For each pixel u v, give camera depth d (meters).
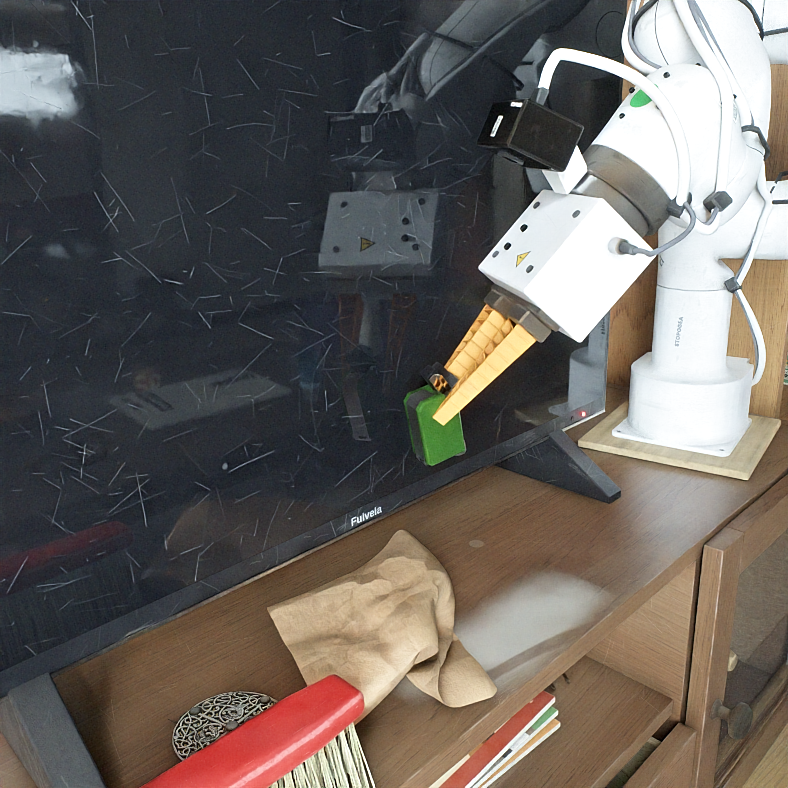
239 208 0.466
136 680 0.513
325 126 0.499
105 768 0.440
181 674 0.517
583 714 0.711
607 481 0.750
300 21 0.470
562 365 0.760
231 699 0.486
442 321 0.619
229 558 0.514
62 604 0.436
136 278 0.428
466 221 0.615
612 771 0.655
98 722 0.476
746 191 0.548
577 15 0.664
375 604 0.520
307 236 0.506
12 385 0.393
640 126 0.512
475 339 0.579
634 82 0.499
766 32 0.650
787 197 0.748
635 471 0.807
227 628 0.566
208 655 0.536
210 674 0.516
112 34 0.393
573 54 0.511
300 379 0.527
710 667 0.692
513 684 0.496
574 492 0.764
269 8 0.453
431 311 0.607
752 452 0.822
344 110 0.507
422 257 0.588
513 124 0.488
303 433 0.538
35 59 0.370
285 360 0.514
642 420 0.863
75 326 0.409
